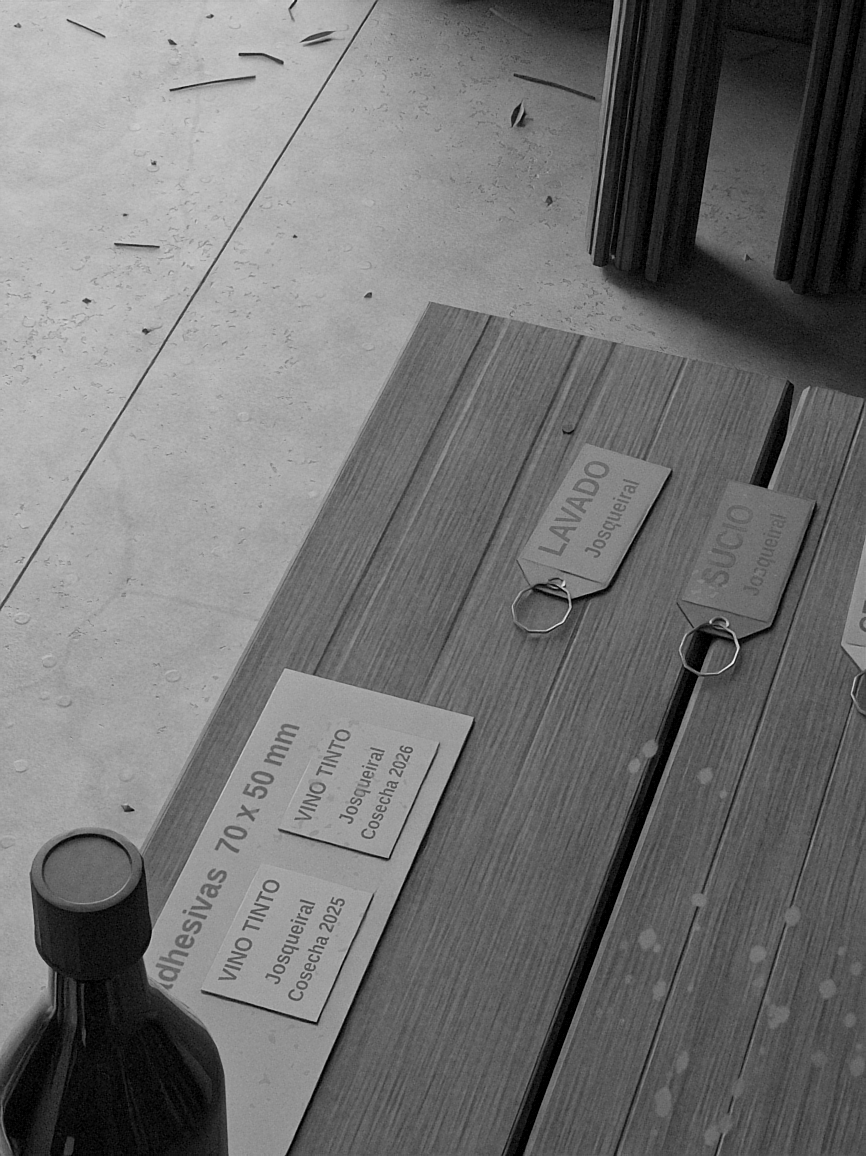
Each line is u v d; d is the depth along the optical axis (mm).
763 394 1403
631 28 2579
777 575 1309
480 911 1165
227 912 1160
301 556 1313
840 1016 1132
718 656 1273
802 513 1340
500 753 1228
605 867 1184
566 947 1153
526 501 1343
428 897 1170
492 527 1330
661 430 1382
